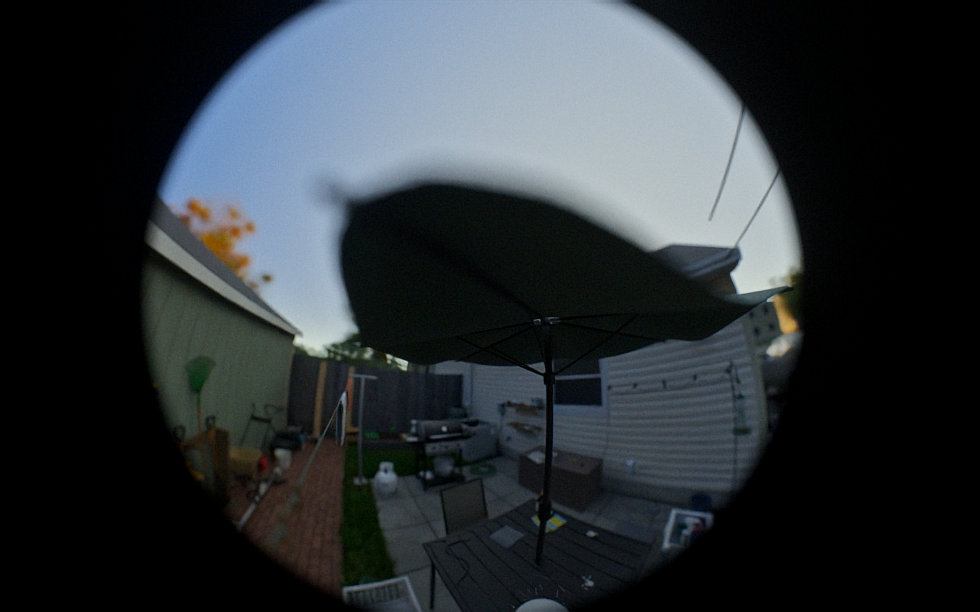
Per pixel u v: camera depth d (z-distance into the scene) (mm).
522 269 220
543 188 83
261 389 1738
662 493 915
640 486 1167
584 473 1442
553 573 333
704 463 719
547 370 816
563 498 1465
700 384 1094
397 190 96
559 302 393
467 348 1214
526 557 471
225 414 873
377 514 1212
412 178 87
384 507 1363
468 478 2326
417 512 1390
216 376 844
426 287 265
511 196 95
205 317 744
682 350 1387
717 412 831
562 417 2524
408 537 970
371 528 976
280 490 953
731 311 327
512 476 2349
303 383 3073
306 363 3261
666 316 544
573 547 472
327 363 3548
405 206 112
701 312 419
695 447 880
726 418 725
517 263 203
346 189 87
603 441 1847
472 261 209
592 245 122
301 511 122
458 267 196
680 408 1205
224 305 999
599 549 400
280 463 1342
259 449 1360
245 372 1370
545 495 619
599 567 290
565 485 1540
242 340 1338
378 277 205
